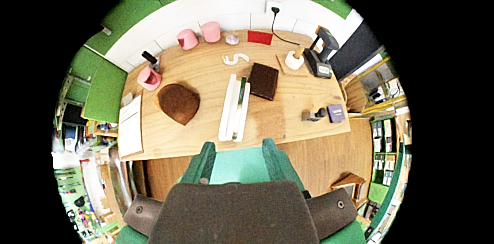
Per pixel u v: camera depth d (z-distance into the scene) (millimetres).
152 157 381
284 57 334
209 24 288
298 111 340
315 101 334
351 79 593
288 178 62
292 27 323
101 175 1226
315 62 292
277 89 349
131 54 318
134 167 1162
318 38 228
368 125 1000
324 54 244
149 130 387
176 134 374
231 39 335
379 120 726
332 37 155
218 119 362
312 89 336
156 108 388
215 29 299
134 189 1157
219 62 371
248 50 363
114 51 209
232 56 368
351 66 312
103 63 197
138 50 323
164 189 1276
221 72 368
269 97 337
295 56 279
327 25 198
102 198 1300
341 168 1070
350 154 1056
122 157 399
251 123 353
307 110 337
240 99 224
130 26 138
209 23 288
